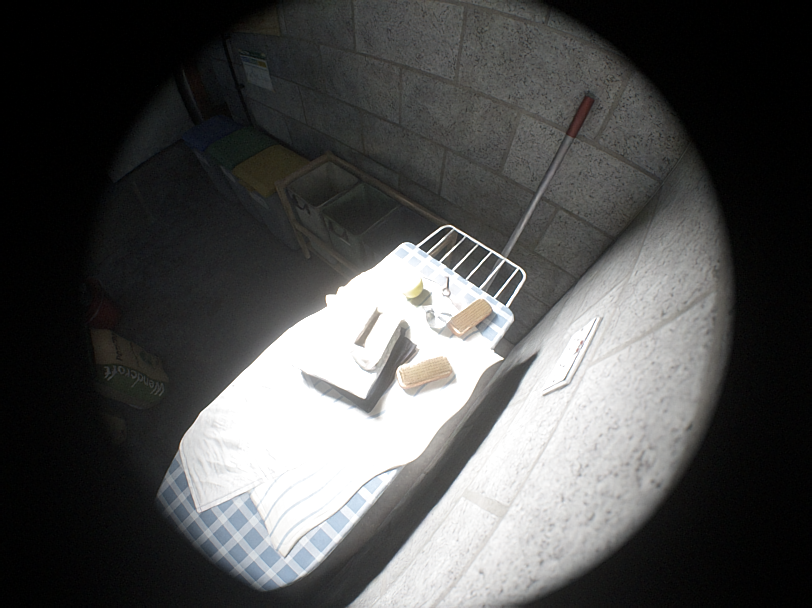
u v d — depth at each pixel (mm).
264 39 1192
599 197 769
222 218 2034
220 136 1690
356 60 981
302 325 679
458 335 667
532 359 819
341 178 1516
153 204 2119
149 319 1602
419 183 1235
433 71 834
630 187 691
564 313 839
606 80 560
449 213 1238
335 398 598
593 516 169
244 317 1635
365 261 1402
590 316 545
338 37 950
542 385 535
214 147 1627
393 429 572
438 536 425
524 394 619
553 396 435
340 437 560
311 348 605
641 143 602
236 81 1554
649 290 345
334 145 1453
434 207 1275
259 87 1517
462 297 735
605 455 210
